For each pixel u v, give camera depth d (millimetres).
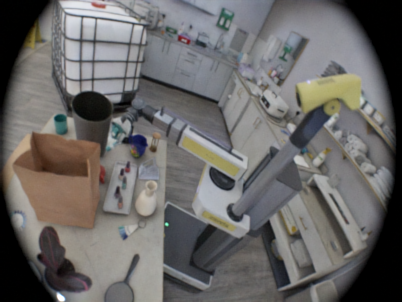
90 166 630
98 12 1812
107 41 1803
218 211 795
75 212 651
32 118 1881
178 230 1462
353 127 1628
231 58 3765
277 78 2789
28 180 505
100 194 877
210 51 3712
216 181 898
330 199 1499
